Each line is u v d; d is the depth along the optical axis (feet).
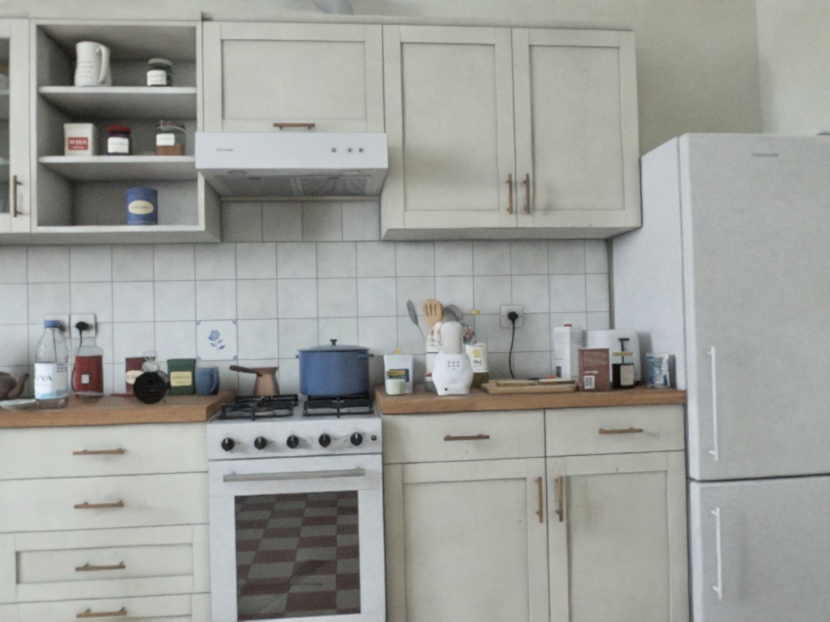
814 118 8.243
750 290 6.983
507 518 6.885
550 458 6.918
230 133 7.025
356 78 7.685
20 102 7.276
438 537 6.808
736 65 9.267
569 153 7.924
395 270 8.697
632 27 8.030
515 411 6.892
